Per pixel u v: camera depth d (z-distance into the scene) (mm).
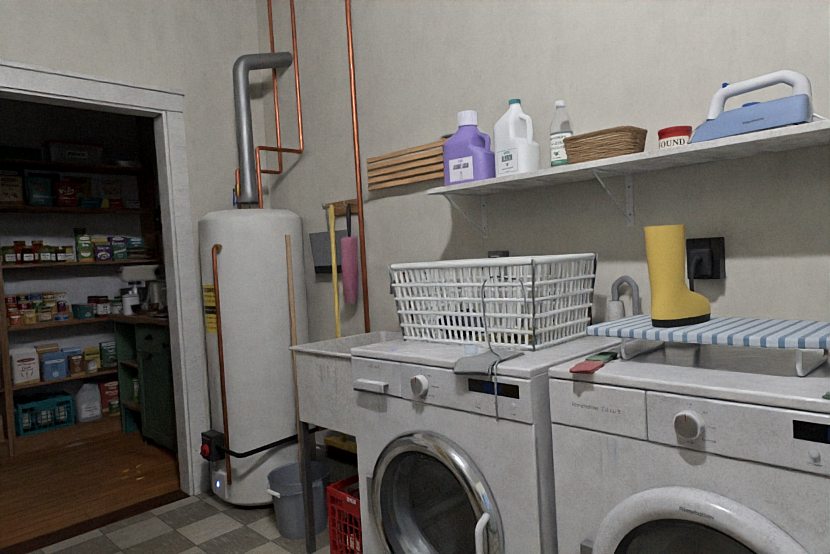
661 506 1159
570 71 1987
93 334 4551
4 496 3228
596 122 1932
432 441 1561
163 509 2911
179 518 2795
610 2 1872
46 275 4334
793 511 1040
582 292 1766
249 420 2780
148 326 3776
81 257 4248
